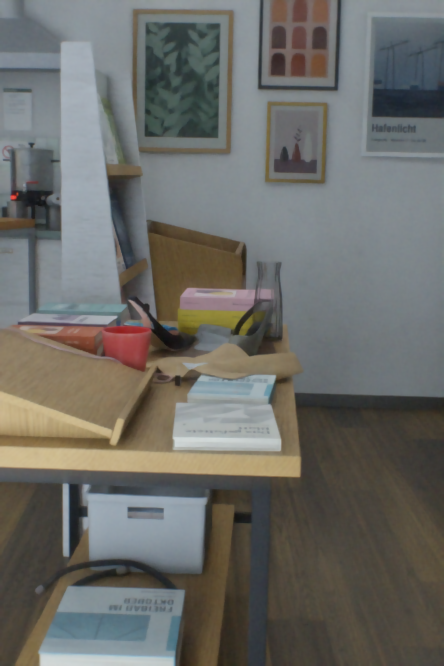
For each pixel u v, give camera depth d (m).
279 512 3.558
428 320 5.131
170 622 1.946
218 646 2.063
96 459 1.553
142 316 2.366
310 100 4.987
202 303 2.676
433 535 3.358
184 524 2.408
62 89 2.883
